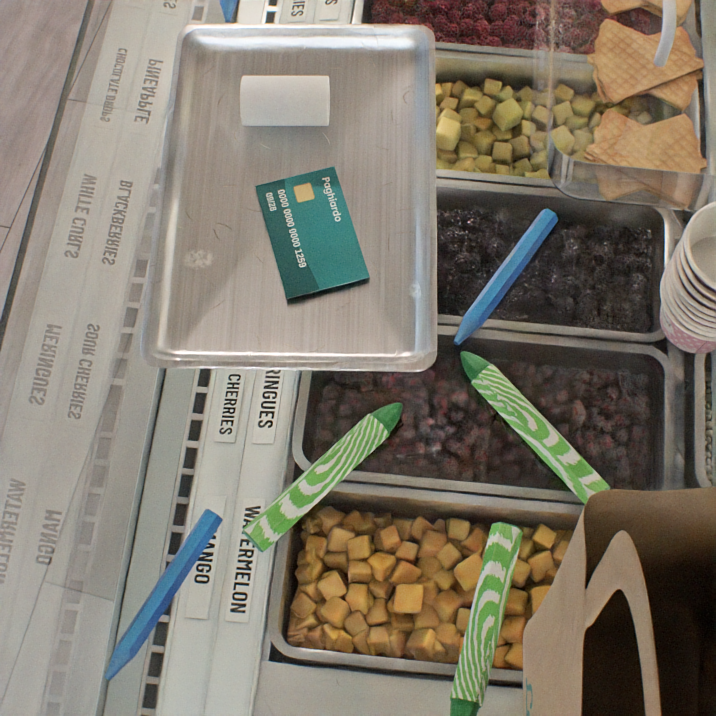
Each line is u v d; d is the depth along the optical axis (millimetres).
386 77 759
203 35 763
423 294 685
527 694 505
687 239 598
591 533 455
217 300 694
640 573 275
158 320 681
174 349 681
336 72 761
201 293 696
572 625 414
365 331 684
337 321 687
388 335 683
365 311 690
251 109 716
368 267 701
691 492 403
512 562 616
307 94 712
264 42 766
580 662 382
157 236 696
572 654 405
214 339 684
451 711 587
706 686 545
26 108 2188
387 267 701
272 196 719
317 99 713
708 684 542
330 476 633
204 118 748
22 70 2226
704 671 553
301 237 706
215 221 716
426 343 668
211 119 748
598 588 349
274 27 759
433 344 664
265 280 699
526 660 514
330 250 702
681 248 607
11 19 2280
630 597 287
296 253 702
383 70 761
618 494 405
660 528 449
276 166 732
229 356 677
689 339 655
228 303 693
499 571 610
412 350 678
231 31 761
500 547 615
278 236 707
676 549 501
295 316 689
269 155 735
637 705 588
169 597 615
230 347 681
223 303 693
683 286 621
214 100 754
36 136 2161
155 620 611
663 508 420
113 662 600
